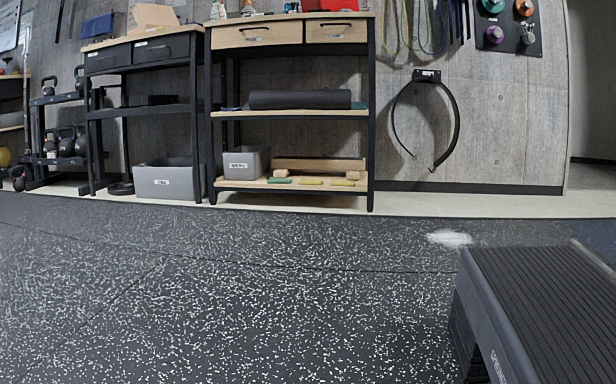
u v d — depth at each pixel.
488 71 1.744
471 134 1.833
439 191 1.924
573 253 0.602
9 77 1.989
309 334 0.746
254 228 1.411
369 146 1.537
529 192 1.833
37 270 0.922
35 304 0.733
